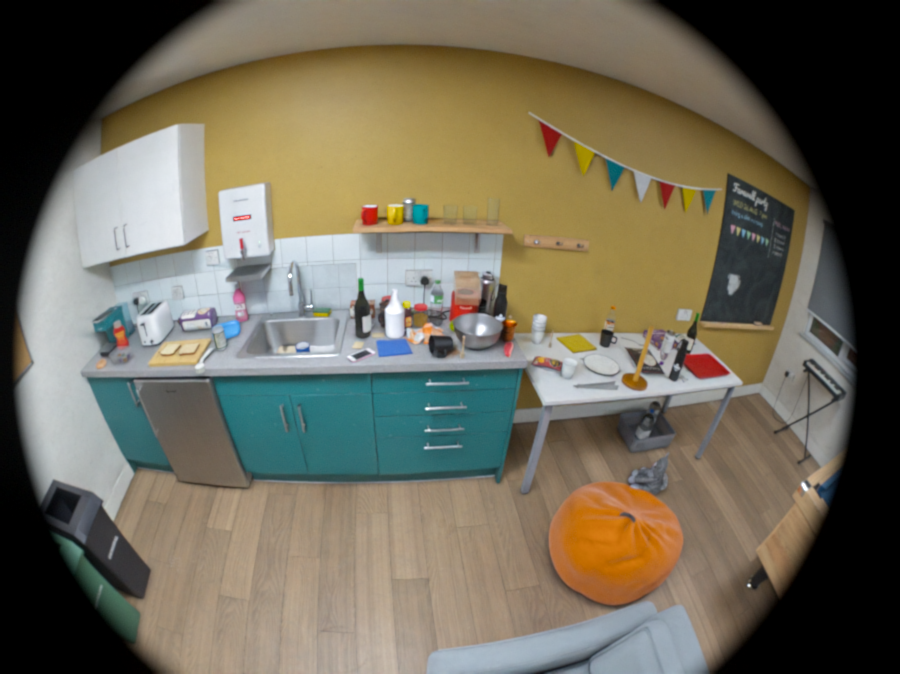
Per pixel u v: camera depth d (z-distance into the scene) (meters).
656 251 2.234
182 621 1.245
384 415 1.946
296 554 1.790
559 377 2.013
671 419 2.839
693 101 1.457
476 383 1.904
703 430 2.692
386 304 1.991
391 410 1.934
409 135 1.770
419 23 1.137
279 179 1.800
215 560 1.646
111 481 1.745
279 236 1.968
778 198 2.007
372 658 1.314
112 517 1.641
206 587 1.480
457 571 1.777
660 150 1.859
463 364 1.791
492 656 0.903
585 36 1.033
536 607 1.568
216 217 1.842
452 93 1.660
